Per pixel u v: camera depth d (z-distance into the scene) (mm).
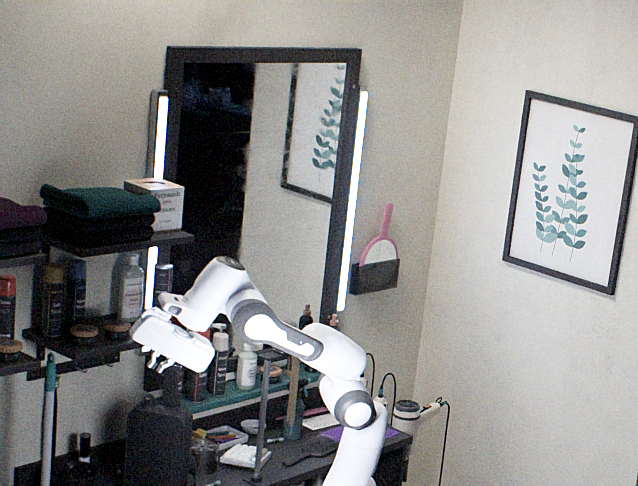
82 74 3656
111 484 3962
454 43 4879
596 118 4622
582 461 4889
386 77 4638
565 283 4809
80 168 3736
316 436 4526
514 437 5038
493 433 5089
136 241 3689
